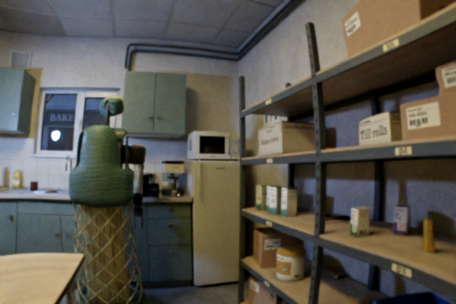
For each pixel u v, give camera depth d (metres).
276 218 1.463
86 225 1.413
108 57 2.753
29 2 1.967
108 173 1.453
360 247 0.805
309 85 1.139
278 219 1.431
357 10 0.916
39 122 2.527
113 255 1.480
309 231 1.109
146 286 2.217
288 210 1.509
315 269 1.027
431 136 0.638
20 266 0.878
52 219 1.946
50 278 0.795
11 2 1.979
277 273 1.438
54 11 2.105
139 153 1.782
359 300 1.053
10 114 2.094
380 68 0.932
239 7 2.309
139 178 2.124
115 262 1.440
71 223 2.000
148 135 2.690
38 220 1.903
